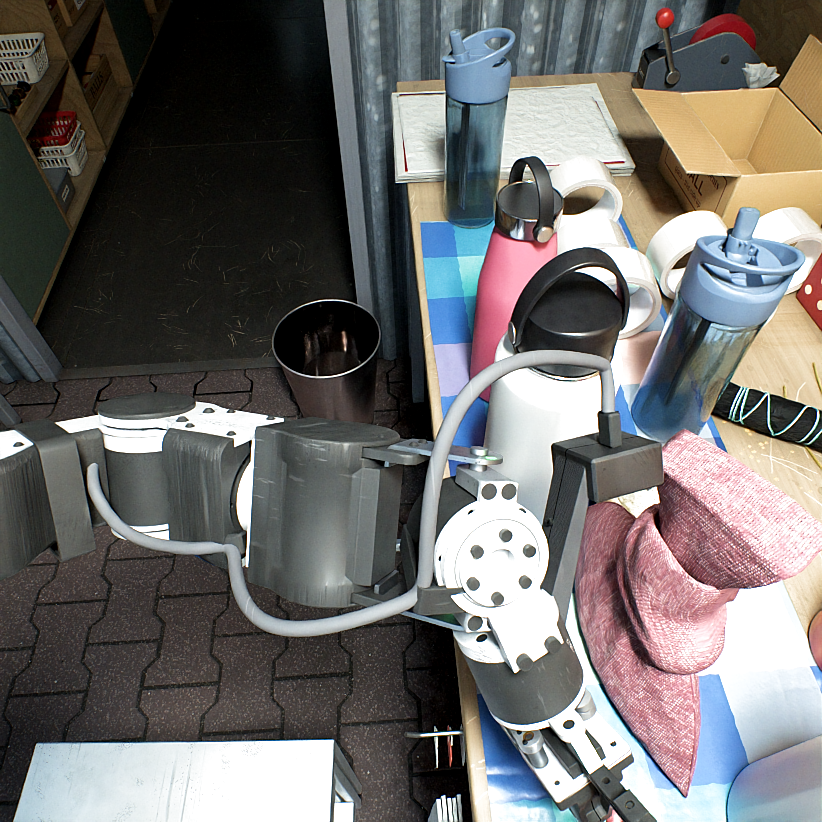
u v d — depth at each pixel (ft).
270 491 1.105
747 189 2.447
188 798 2.643
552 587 1.076
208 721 4.250
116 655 4.523
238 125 8.936
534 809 1.468
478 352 2.050
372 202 4.781
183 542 1.153
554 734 1.090
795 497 1.961
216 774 2.696
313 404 5.099
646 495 1.804
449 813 1.783
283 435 1.075
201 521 1.151
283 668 4.453
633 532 1.394
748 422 2.069
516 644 0.974
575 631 1.718
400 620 4.650
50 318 6.617
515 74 4.101
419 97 3.427
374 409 5.843
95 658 4.512
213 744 2.768
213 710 4.292
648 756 1.529
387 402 5.889
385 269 5.270
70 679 4.425
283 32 10.811
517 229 1.642
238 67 10.035
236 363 6.184
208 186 8.029
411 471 5.431
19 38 6.878
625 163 3.019
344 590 1.071
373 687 4.371
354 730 4.206
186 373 6.142
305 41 10.577
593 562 1.650
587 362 0.998
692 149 2.472
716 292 1.585
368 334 5.303
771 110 2.861
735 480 1.113
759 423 2.047
